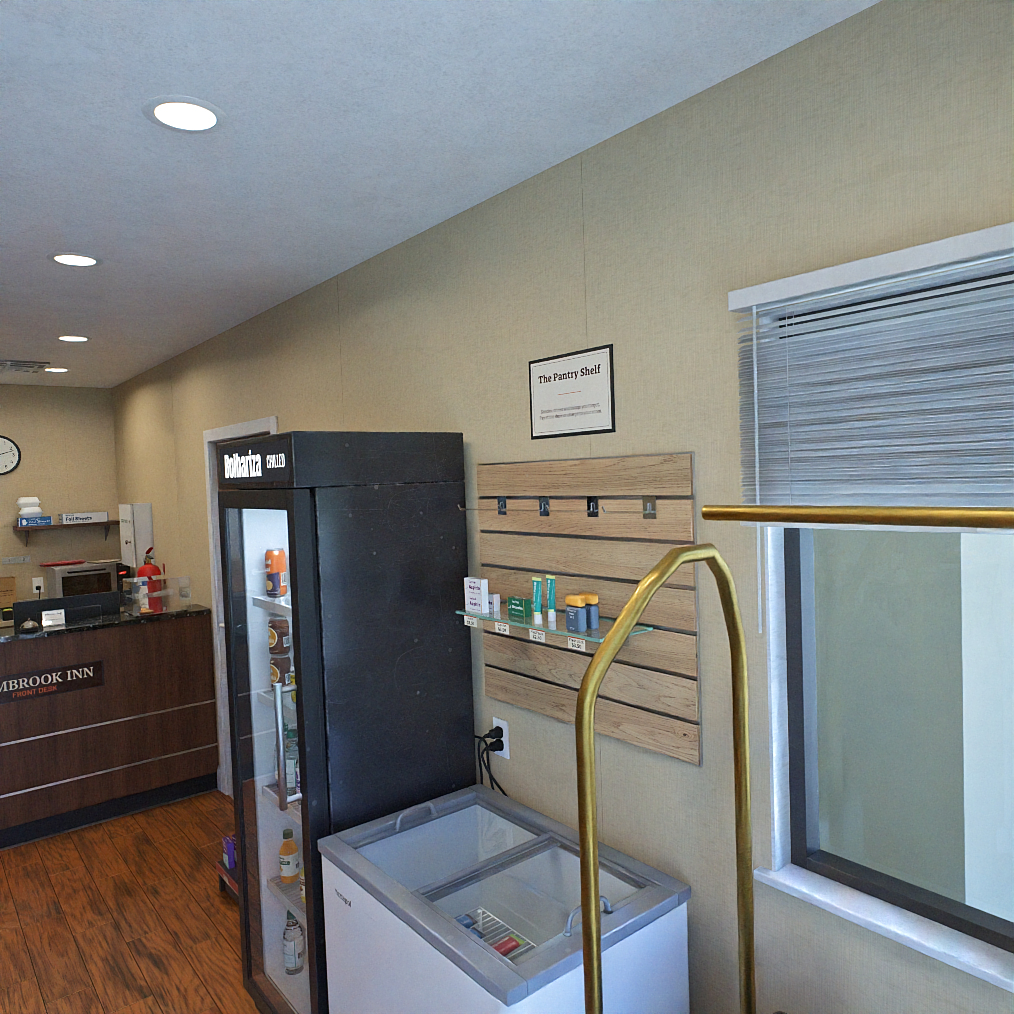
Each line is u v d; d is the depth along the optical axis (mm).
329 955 1992
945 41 1280
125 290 3138
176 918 3160
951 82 1276
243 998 2652
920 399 1302
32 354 4510
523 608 1998
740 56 1523
